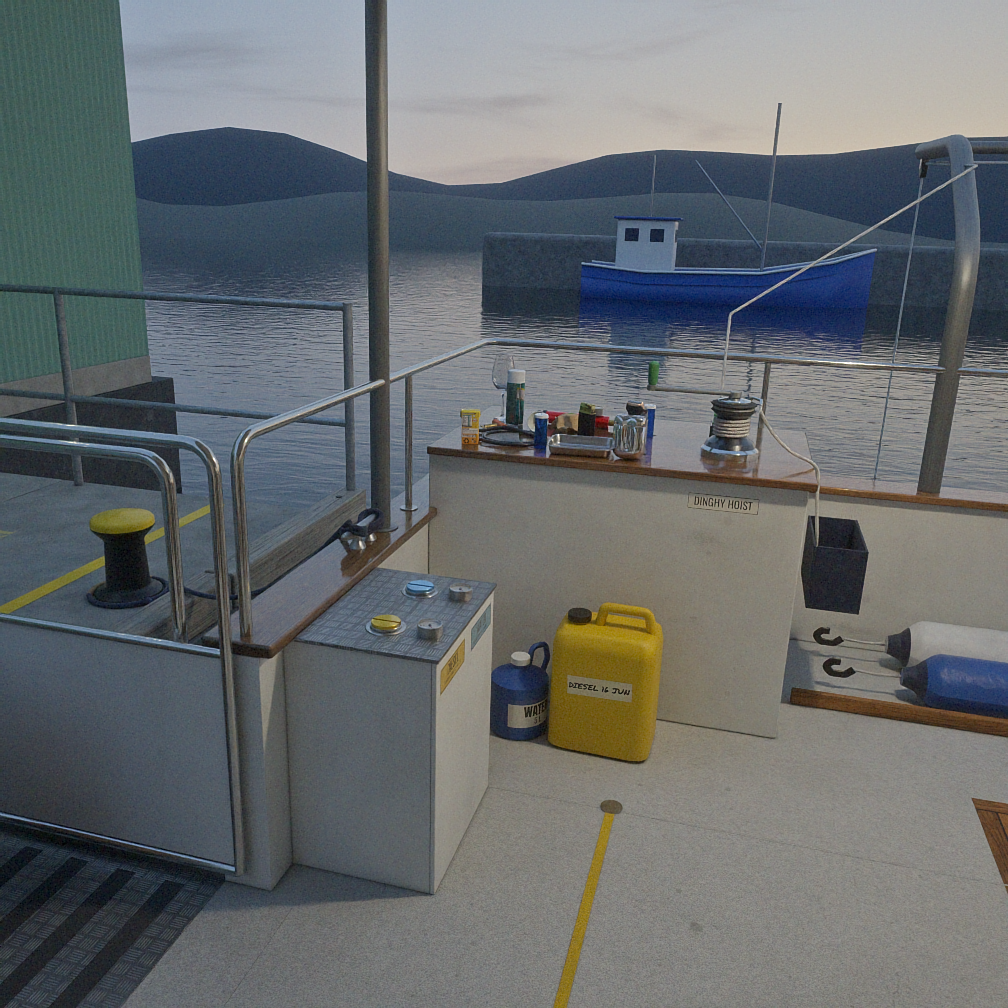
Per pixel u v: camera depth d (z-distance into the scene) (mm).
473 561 2834
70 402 4925
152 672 1922
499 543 2792
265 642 1877
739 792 2460
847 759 2632
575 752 2625
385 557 2430
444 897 2041
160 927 1928
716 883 2112
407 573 2327
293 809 2088
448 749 2030
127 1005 1734
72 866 2099
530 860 2169
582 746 2608
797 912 2029
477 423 2772
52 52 6792
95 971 1809
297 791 2070
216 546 1775
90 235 7388
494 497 2754
